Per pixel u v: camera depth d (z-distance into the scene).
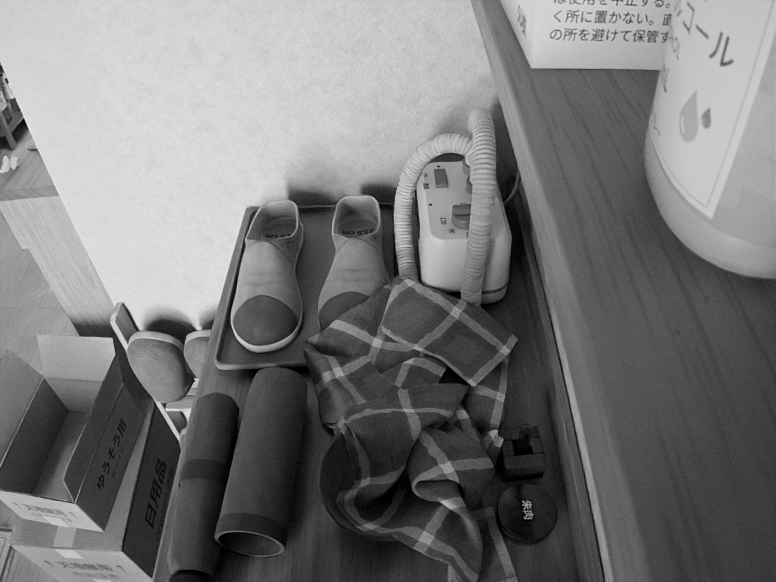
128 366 1.465
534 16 0.214
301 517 0.551
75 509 1.108
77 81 0.732
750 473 0.107
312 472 0.584
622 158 0.183
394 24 0.691
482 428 0.594
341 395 0.612
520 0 0.235
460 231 0.662
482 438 0.585
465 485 0.513
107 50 0.703
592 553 0.475
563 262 0.152
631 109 0.204
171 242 0.941
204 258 0.966
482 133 0.602
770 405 0.118
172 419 1.250
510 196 0.789
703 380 0.124
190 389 1.199
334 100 0.765
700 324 0.134
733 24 0.110
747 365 0.125
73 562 1.226
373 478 0.549
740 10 0.107
